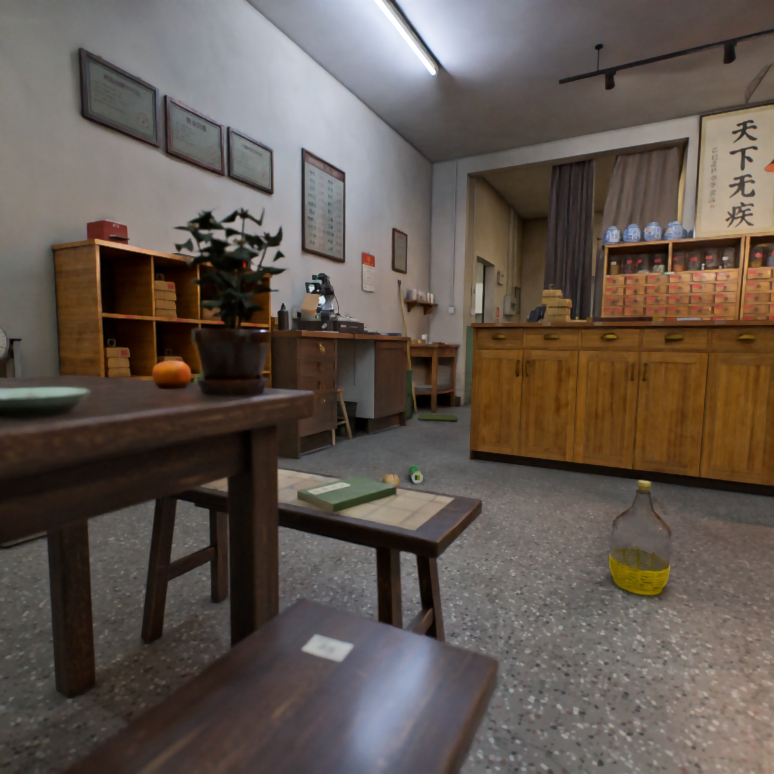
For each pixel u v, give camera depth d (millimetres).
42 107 2356
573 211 5878
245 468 758
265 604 794
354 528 941
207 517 2217
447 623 1391
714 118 4918
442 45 3924
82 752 936
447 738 427
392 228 5563
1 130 2215
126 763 397
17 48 2251
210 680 497
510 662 1222
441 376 6600
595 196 7543
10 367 2232
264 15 3597
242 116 3480
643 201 5436
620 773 906
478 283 9806
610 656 1252
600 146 5458
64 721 1012
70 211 2497
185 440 589
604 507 2436
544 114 5054
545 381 3135
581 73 4294
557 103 4824
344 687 490
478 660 535
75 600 1070
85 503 543
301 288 4180
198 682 494
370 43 3911
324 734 430
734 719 1043
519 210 8364
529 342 3182
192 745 416
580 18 3581
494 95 4688
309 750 413
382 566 954
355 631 586
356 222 4887
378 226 5280
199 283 710
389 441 4060
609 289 5137
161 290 2689
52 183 2415
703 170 4889
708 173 4864
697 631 1369
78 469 534
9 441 424
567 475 3045
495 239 7481
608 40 3831
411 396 5251
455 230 6340
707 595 1572
